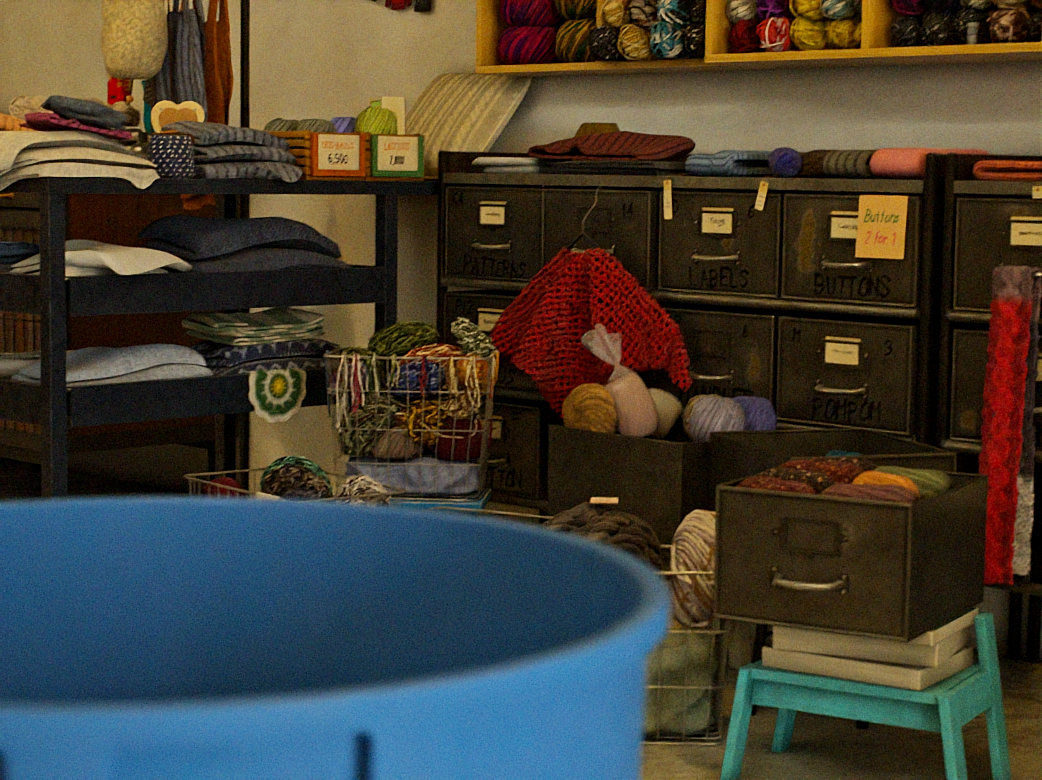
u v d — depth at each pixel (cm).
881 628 330.4
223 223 485.9
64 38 696.1
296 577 153.7
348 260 600.9
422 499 463.4
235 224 485.6
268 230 488.0
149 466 677.0
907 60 443.1
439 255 514.7
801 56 446.0
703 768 363.6
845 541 332.0
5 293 450.4
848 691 343.7
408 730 98.8
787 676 348.9
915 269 416.2
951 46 419.6
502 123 536.2
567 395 478.0
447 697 99.9
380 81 586.3
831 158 431.8
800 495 335.2
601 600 135.0
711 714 385.8
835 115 477.3
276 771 97.2
